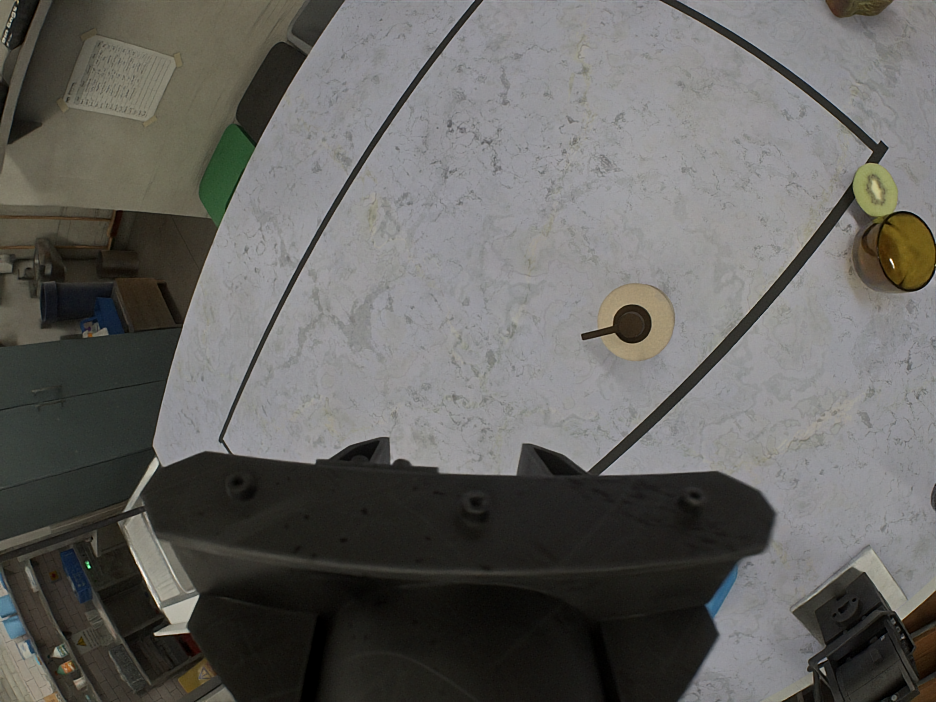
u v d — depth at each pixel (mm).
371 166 600
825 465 377
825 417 375
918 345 312
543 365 520
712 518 63
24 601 2104
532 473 122
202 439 905
